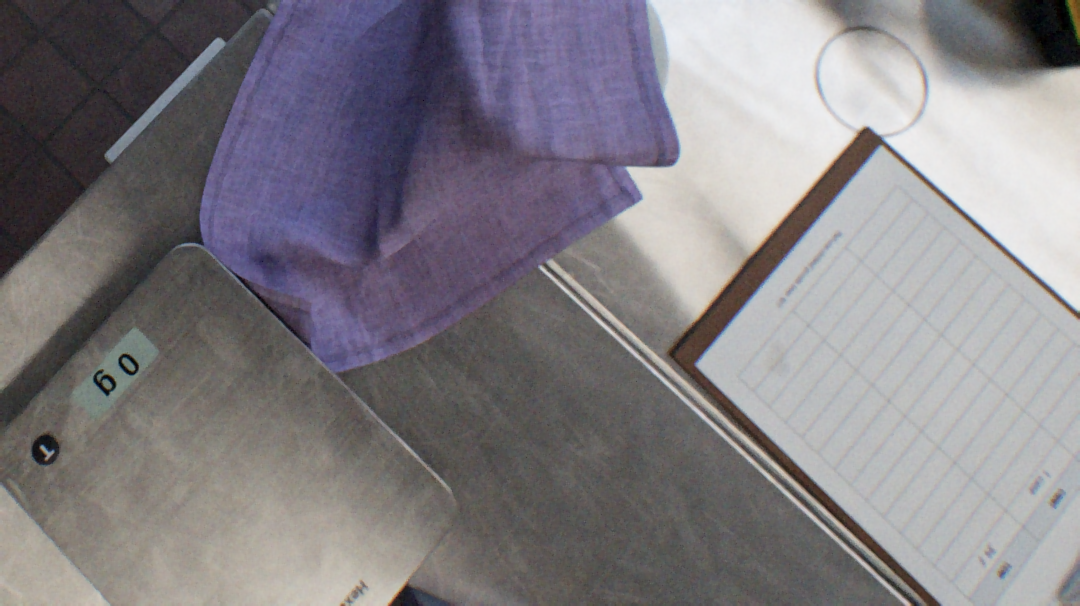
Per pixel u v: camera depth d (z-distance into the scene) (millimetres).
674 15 609
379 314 566
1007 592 529
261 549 511
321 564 509
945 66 601
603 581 534
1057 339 559
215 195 580
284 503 516
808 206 578
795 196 583
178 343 535
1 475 519
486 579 534
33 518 514
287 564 509
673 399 556
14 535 540
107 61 1521
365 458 521
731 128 592
